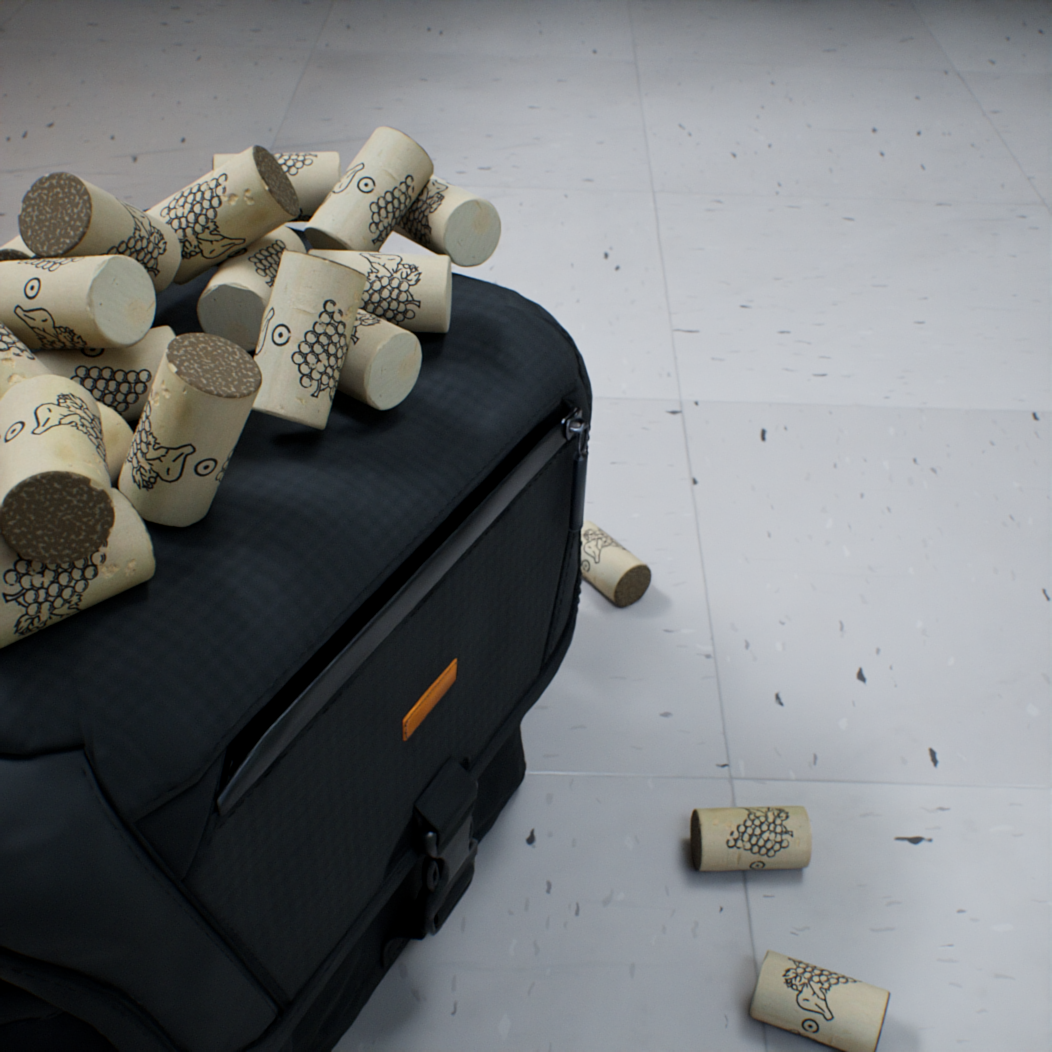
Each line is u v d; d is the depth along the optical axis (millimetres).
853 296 960
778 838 547
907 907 548
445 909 466
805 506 761
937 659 665
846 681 651
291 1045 443
